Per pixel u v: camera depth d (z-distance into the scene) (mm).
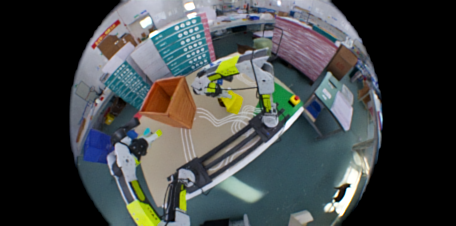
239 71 255
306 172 962
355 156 757
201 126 659
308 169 973
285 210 785
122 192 107
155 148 619
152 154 600
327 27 2514
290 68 1806
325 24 2473
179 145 616
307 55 1235
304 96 1474
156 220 103
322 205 640
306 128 1229
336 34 2265
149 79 1292
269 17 1934
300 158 1066
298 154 1095
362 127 915
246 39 2607
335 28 2007
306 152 1082
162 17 3155
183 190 284
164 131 672
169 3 2586
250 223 779
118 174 122
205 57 997
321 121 1230
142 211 96
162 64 1196
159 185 497
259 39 1465
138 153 209
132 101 1135
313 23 3246
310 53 1152
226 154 543
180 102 467
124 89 904
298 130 1238
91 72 1872
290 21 995
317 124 1223
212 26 1762
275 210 816
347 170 728
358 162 670
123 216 663
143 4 1685
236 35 2841
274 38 1601
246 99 715
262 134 559
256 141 581
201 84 360
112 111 1639
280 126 565
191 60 925
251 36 2736
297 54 1424
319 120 1244
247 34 2852
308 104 1009
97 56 1718
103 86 3234
